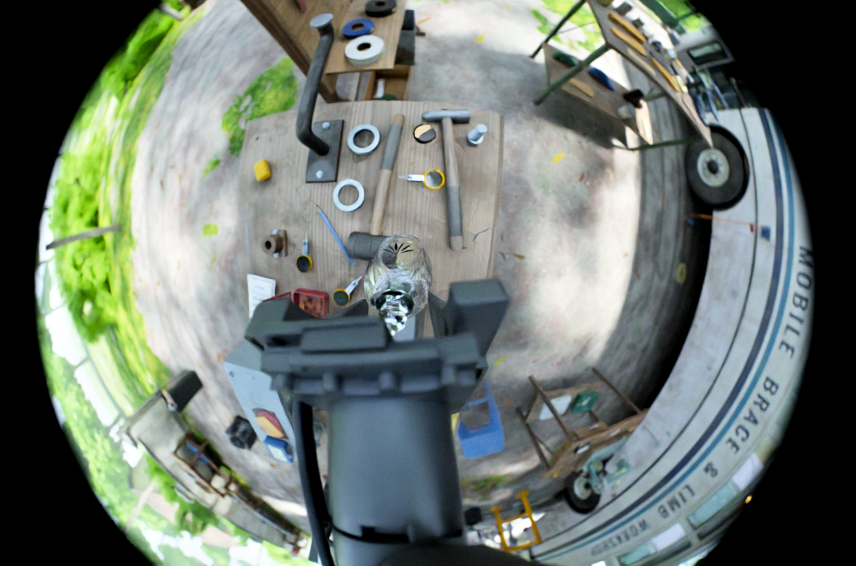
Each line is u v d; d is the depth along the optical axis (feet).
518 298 4.537
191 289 4.034
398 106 1.169
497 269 4.327
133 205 2.839
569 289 4.553
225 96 2.621
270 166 1.219
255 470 6.900
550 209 4.007
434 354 0.200
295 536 10.580
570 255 4.315
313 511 0.173
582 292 4.600
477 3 2.248
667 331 5.445
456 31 2.667
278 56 2.508
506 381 5.205
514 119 3.430
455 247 1.399
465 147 1.278
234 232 3.764
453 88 3.209
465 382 0.227
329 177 1.256
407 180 1.319
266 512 9.783
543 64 2.921
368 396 0.232
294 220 1.355
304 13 0.649
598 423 3.254
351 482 0.174
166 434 4.303
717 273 2.733
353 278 1.500
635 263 4.467
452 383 0.212
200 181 3.258
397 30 1.342
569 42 2.549
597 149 3.580
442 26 2.607
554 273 4.417
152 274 3.733
